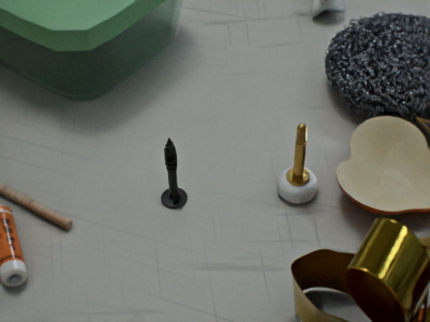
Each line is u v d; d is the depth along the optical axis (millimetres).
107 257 424
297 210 445
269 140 485
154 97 516
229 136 488
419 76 477
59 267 419
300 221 439
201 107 508
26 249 428
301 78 527
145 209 447
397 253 322
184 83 525
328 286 404
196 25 572
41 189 460
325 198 450
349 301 400
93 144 486
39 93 522
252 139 486
